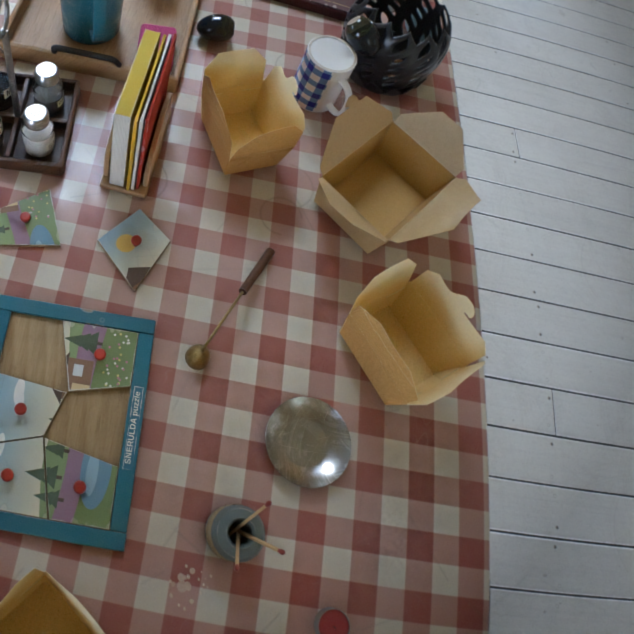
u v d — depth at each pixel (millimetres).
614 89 2076
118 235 811
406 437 701
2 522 629
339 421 695
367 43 857
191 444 689
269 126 892
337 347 754
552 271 1671
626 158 1913
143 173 857
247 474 674
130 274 784
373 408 717
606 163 1890
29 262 792
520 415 1457
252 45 1009
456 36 2144
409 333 762
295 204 856
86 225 823
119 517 637
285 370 737
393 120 945
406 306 754
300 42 1019
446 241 839
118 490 651
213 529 601
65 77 952
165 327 757
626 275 1677
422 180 862
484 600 610
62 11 952
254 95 909
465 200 754
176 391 718
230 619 599
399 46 1020
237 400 716
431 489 671
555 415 1458
